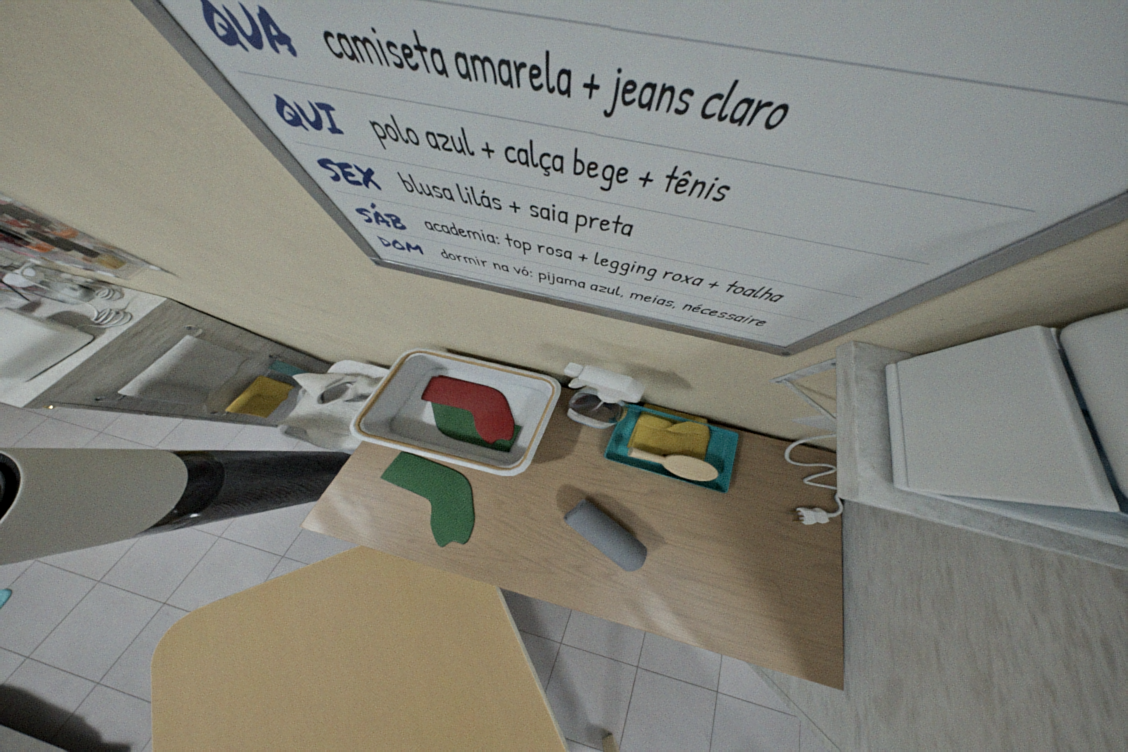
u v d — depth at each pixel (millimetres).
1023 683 283
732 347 284
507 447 507
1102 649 255
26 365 644
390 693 597
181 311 812
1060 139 92
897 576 405
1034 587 299
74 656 994
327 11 108
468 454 494
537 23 97
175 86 163
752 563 453
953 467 152
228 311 756
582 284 232
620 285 221
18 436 1300
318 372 1308
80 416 1349
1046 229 116
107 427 1332
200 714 574
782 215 138
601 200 155
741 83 98
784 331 225
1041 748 262
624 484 498
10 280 667
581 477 500
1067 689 262
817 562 457
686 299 217
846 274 161
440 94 125
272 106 150
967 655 322
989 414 148
